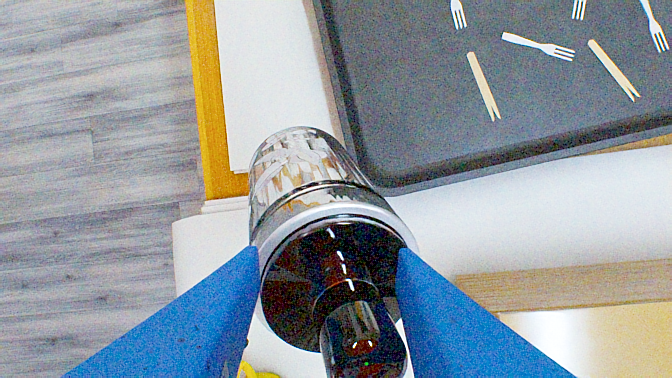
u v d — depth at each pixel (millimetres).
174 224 501
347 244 128
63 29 1485
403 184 432
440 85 444
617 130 419
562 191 442
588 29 430
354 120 446
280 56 473
